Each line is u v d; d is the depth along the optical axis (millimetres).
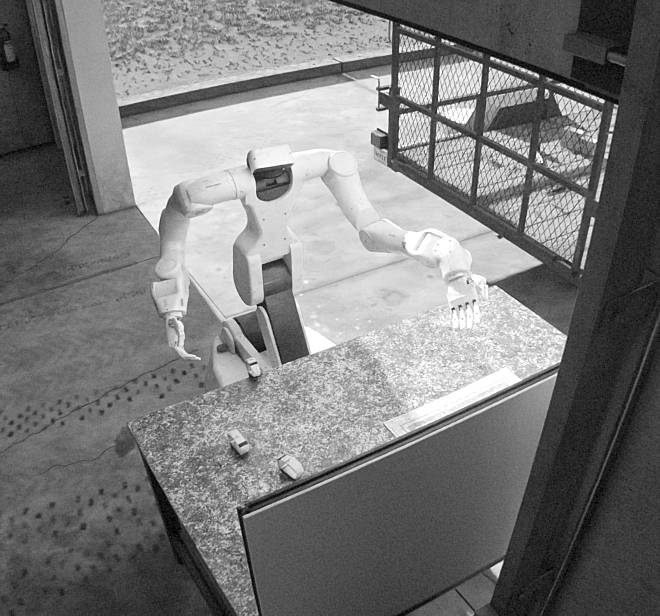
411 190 4687
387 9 1051
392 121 3921
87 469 2751
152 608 2244
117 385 3163
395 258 4004
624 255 774
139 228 4330
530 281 3804
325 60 6781
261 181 2179
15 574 2334
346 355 2203
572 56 781
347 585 1275
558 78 816
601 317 822
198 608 2249
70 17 3703
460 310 1856
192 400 2043
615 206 733
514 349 2213
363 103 6061
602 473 1095
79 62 3873
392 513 1203
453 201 3774
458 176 3876
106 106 4106
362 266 3941
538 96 2901
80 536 2481
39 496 2630
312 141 5380
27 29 4928
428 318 2351
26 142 5407
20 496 2627
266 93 6318
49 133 5467
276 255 2384
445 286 3774
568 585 1319
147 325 3527
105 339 3437
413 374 2126
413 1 991
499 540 1530
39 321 3561
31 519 2537
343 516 1126
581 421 953
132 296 3735
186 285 2118
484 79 3152
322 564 1182
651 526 1060
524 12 818
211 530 1667
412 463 1142
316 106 6013
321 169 2236
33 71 5127
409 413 1986
